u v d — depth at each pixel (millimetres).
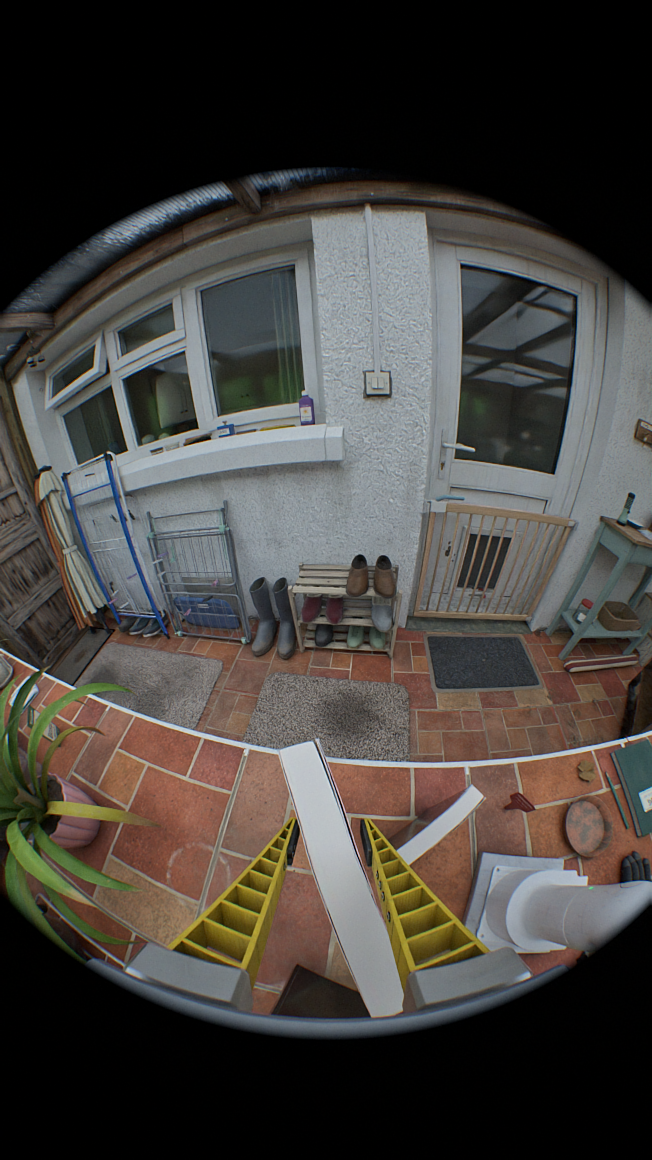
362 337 670
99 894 197
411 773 424
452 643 1439
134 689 1272
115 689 398
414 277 476
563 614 1254
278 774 438
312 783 113
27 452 956
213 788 411
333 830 94
